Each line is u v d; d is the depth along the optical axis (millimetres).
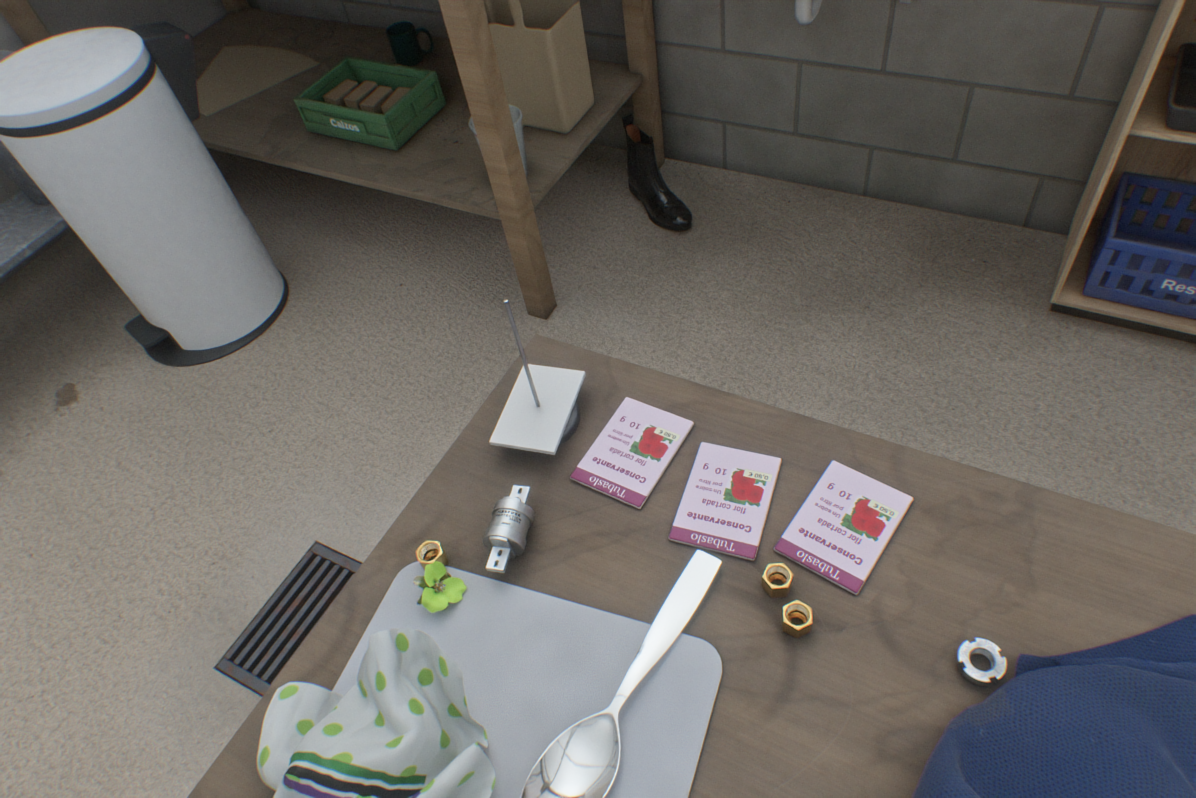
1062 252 1925
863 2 1775
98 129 1602
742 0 1899
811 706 471
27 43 2169
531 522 559
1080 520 524
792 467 576
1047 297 1842
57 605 1648
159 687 1507
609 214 2229
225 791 482
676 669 492
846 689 475
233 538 1699
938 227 2033
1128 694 432
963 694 465
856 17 1806
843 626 499
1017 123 1814
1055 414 1642
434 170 1935
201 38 2563
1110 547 510
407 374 1938
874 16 1786
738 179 2256
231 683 1494
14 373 2116
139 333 2034
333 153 2039
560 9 1875
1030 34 1667
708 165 2308
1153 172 1745
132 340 2142
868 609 504
